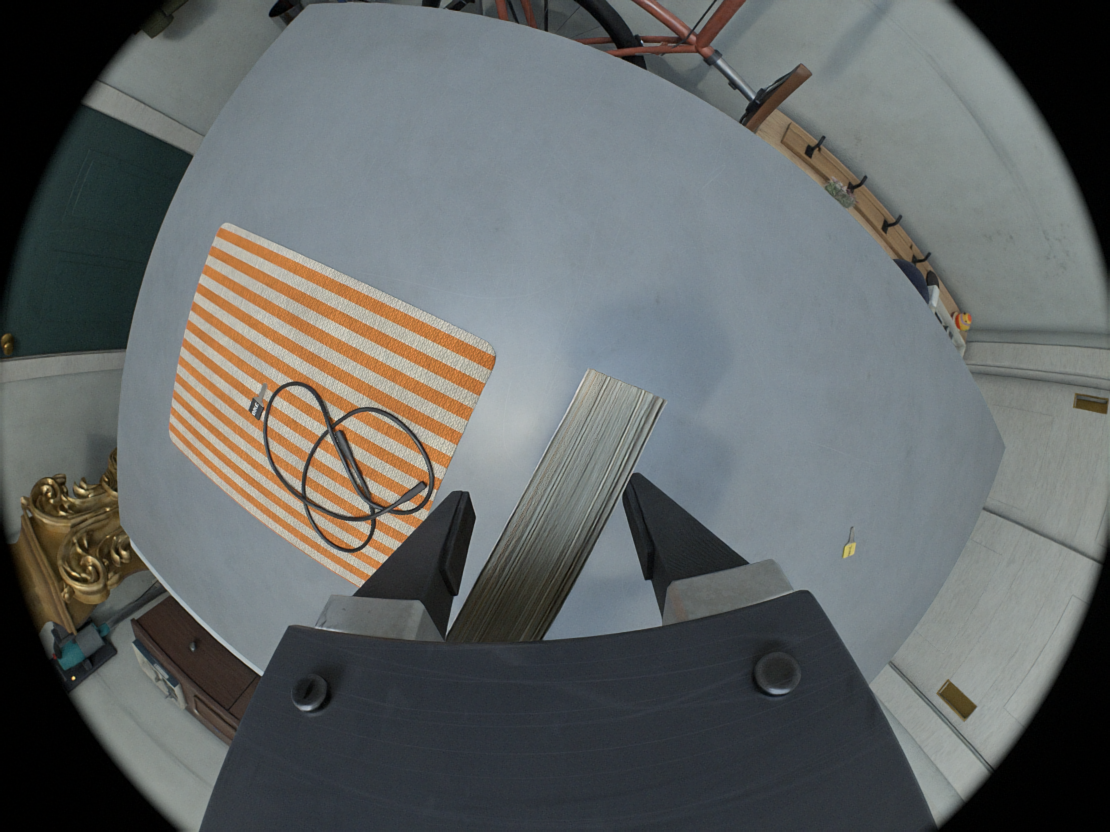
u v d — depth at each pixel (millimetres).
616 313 375
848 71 387
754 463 399
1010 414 516
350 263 363
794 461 400
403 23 308
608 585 419
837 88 452
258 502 399
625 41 483
